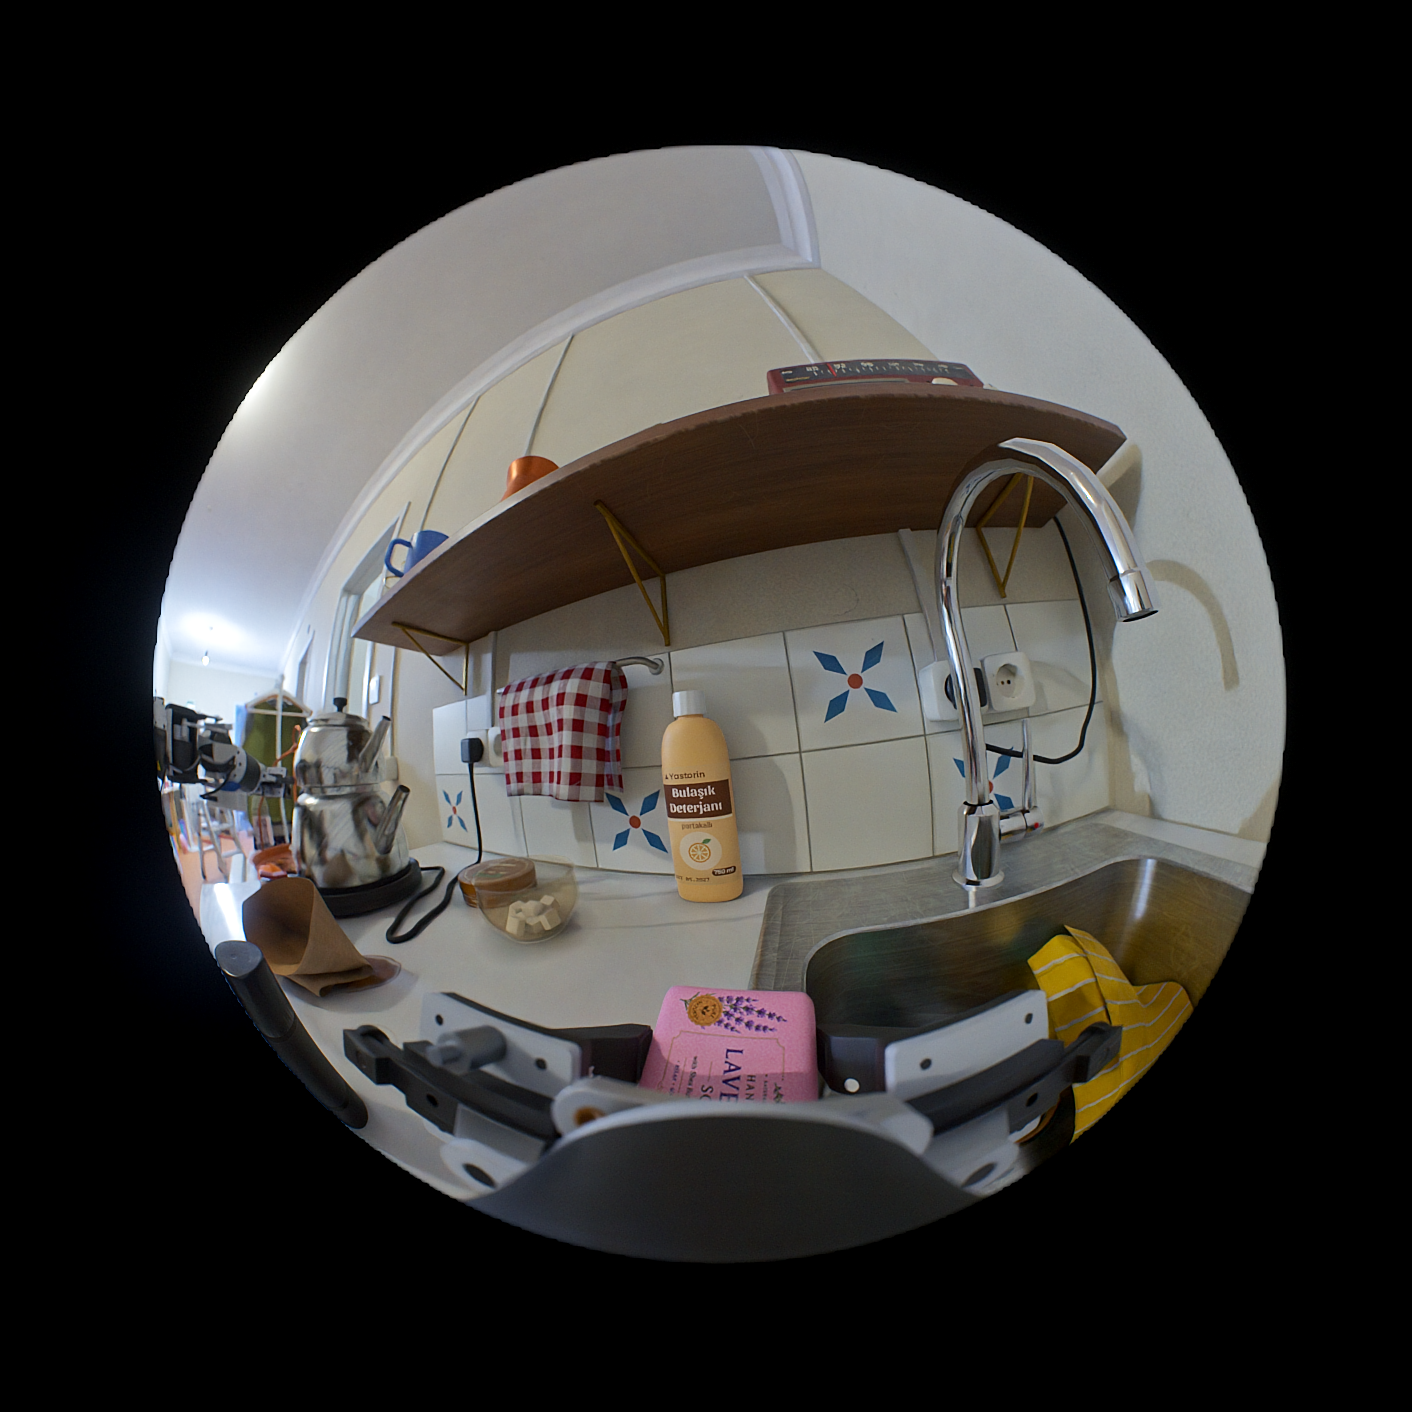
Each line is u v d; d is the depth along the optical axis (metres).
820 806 0.343
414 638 0.439
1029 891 0.176
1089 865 0.160
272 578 0.976
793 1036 0.070
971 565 0.321
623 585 0.433
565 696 0.356
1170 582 0.117
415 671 0.592
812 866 0.339
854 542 0.363
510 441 0.607
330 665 0.940
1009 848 0.258
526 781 0.368
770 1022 0.076
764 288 0.472
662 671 0.407
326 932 0.089
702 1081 0.057
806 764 0.352
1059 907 0.159
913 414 0.169
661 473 0.238
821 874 0.334
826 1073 0.058
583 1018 0.136
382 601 0.310
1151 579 0.054
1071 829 0.233
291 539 0.858
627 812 0.402
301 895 0.099
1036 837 0.260
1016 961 0.161
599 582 0.413
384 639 0.405
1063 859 0.192
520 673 0.480
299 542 0.938
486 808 0.475
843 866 0.329
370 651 0.692
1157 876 0.095
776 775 0.359
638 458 0.216
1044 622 0.285
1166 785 0.144
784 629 0.376
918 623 0.331
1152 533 0.121
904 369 0.208
